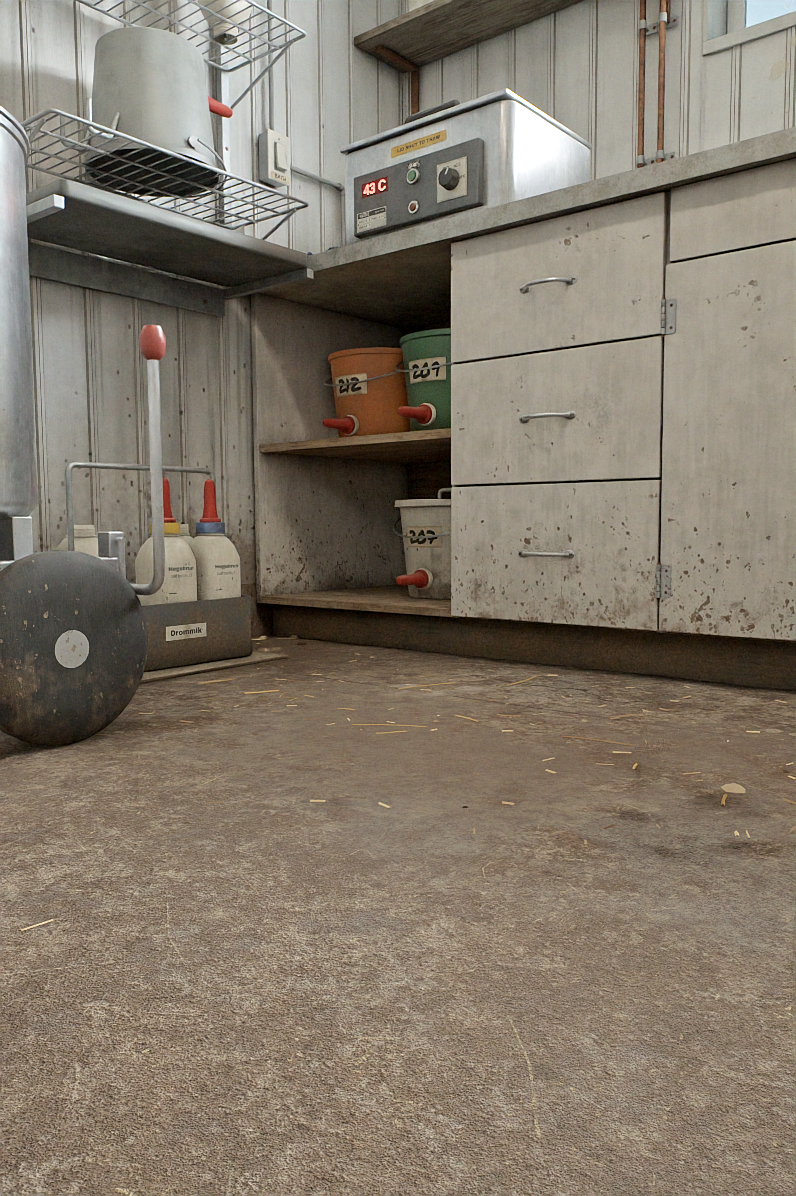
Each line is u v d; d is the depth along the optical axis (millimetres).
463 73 2568
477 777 1059
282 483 2381
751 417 1522
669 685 1641
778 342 1486
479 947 636
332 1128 447
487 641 1978
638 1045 516
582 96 2348
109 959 622
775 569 1514
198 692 1603
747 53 2086
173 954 629
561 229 1716
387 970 604
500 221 1767
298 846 837
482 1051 511
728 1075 488
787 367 1480
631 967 606
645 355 1630
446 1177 413
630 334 1645
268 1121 453
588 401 1706
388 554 2725
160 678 1727
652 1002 562
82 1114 459
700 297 1561
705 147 2161
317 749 1195
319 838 858
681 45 2177
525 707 1455
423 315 2553
